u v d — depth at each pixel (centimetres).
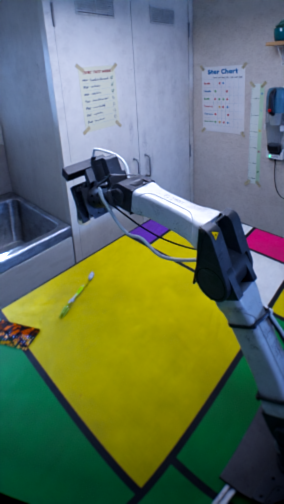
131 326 80.9
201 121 194.3
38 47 118.1
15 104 145.2
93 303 89.3
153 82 162.4
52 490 47.1
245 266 48.7
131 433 56.7
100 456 53.0
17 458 52.3
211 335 77.1
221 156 189.9
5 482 47.5
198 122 196.1
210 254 45.2
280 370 44.8
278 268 100.8
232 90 174.1
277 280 95.4
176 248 114.0
